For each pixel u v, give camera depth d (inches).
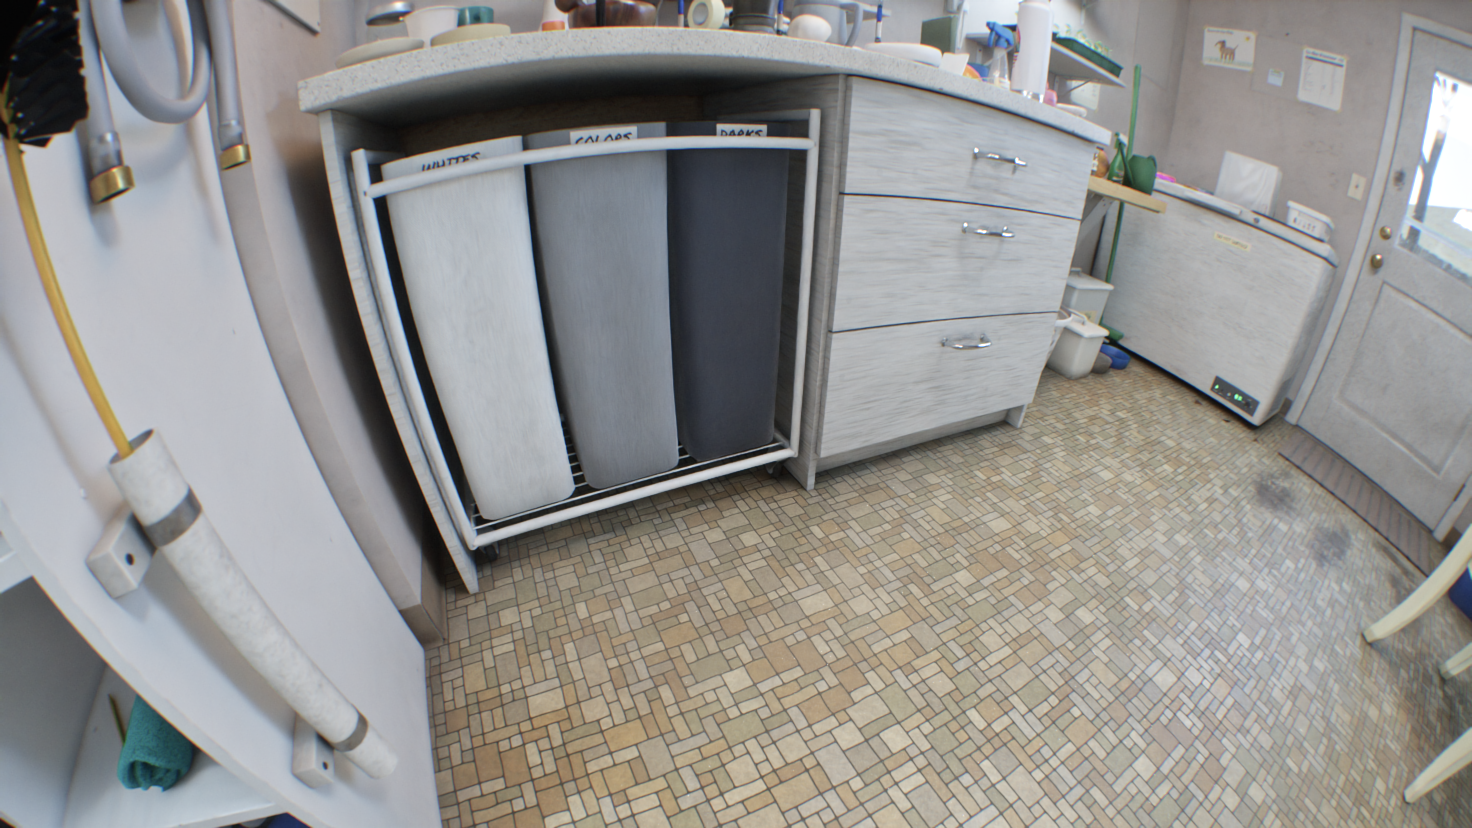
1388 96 27.42
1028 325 45.31
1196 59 55.65
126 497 6.20
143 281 7.61
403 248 22.12
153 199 7.36
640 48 18.56
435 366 26.95
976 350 43.95
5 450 3.07
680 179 27.51
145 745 8.66
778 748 27.57
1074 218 40.44
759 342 36.98
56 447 4.62
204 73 7.07
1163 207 57.72
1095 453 53.03
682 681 30.74
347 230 18.39
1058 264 42.16
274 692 12.48
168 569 8.54
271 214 14.24
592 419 34.35
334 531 21.53
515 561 37.81
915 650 32.88
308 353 18.51
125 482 6.01
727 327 35.00
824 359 37.88
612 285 29.47
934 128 28.72
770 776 26.26
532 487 35.17
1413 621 31.32
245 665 11.28
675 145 24.79
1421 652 27.94
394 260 27.63
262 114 11.90
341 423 22.01
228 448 12.78
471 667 30.27
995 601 36.15
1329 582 36.91
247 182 12.19
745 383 38.57
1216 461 54.21
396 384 24.89
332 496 22.39
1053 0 44.54
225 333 12.84
